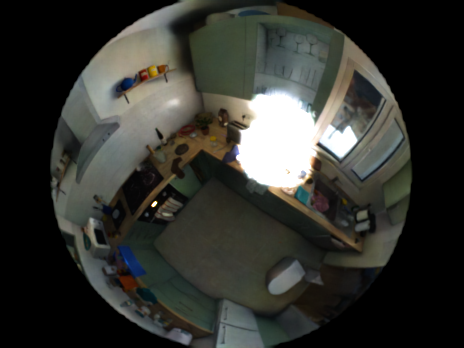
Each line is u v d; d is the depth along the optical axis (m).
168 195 1.035
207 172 1.603
